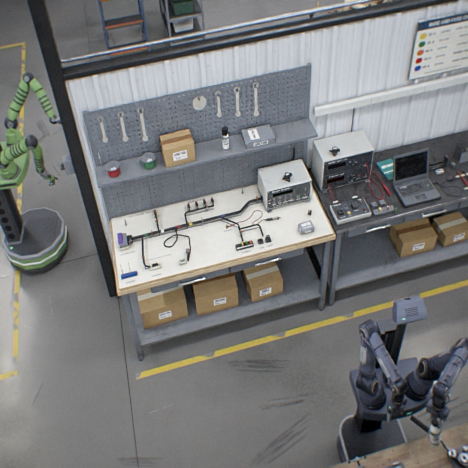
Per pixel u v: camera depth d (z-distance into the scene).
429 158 5.014
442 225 5.287
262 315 5.158
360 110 4.804
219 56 4.151
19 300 5.419
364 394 3.415
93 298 5.387
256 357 4.882
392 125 5.002
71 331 5.158
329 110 4.635
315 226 4.563
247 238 4.519
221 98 4.310
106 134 4.241
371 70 4.572
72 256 5.744
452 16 4.426
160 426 4.527
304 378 4.730
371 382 3.315
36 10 3.597
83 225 6.019
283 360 4.850
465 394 4.562
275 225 4.594
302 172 4.678
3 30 8.857
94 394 4.739
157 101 4.183
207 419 4.543
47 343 5.089
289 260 5.289
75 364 4.934
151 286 4.322
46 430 4.557
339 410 4.532
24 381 4.854
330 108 4.625
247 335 5.030
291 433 4.432
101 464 4.355
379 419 3.474
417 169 4.772
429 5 4.325
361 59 4.469
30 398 4.747
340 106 4.640
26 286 5.525
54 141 6.977
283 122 4.601
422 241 5.159
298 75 4.363
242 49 4.165
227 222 4.644
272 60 4.282
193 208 4.770
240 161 4.733
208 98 4.280
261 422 4.503
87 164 4.425
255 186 4.903
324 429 4.438
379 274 5.128
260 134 4.464
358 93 4.662
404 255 5.227
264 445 4.382
